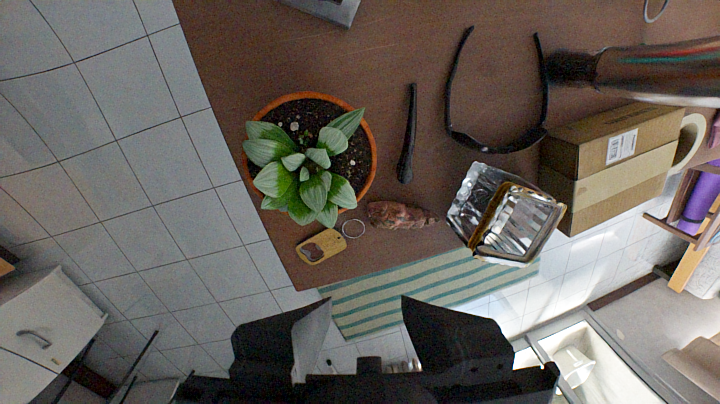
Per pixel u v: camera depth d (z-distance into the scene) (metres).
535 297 1.716
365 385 0.084
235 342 0.111
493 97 0.305
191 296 1.253
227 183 1.035
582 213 0.321
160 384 1.501
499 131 0.326
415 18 0.256
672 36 0.301
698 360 1.308
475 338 0.112
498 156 0.341
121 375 1.468
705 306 1.605
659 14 0.276
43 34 0.699
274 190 0.177
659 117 0.277
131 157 0.920
